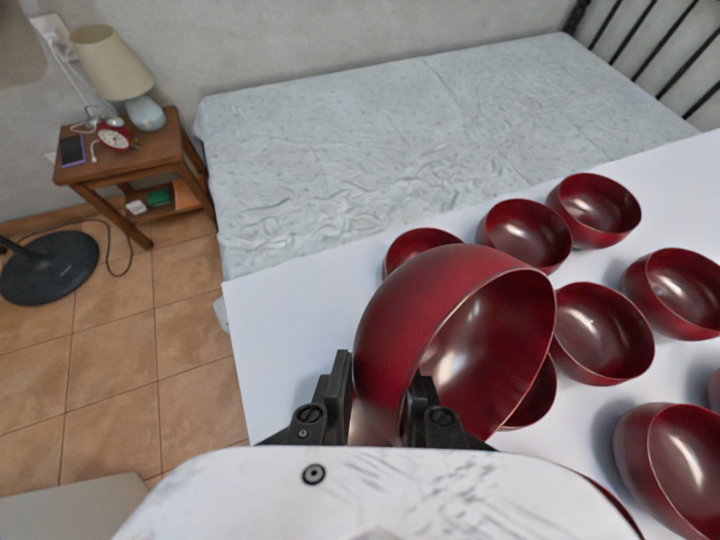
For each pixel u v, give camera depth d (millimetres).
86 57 878
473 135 1106
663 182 531
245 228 872
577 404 351
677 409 313
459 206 943
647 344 325
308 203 932
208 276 1356
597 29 1467
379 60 1371
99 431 1054
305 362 366
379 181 985
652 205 504
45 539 625
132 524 54
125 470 1002
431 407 105
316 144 1060
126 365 1163
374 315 134
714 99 1167
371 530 52
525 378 183
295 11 1107
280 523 53
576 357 365
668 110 1215
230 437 1056
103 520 763
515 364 190
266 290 411
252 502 57
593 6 1453
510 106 1201
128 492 902
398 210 927
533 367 181
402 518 53
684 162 558
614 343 363
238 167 998
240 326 385
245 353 369
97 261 1371
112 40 884
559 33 1503
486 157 1048
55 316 1248
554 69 1341
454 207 940
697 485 303
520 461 66
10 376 1132
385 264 355
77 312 1259
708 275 381
